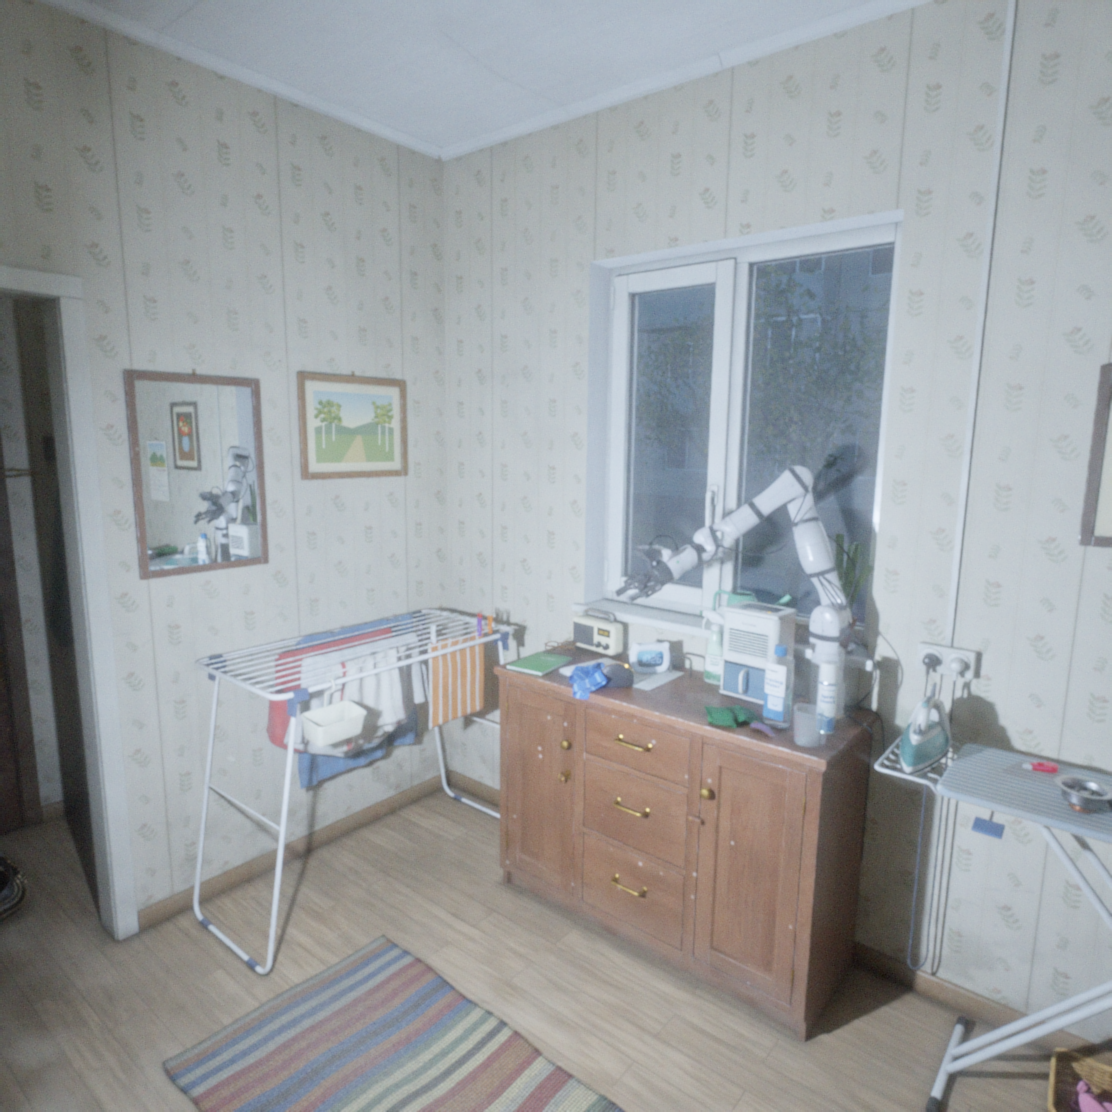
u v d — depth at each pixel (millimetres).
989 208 1916
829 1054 2031
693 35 2202
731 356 2551
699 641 2624
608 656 2757
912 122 2014
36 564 3059
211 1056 1985
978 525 2027
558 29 2179
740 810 2092
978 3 1889
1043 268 1868
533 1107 1850
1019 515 1963
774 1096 1898
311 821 2990
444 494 3354
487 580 3266
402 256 3031
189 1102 1858
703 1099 1887
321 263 2752
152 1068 1955
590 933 2512
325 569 2911
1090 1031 1999
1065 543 1906
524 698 2580
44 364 3003
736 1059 2010
